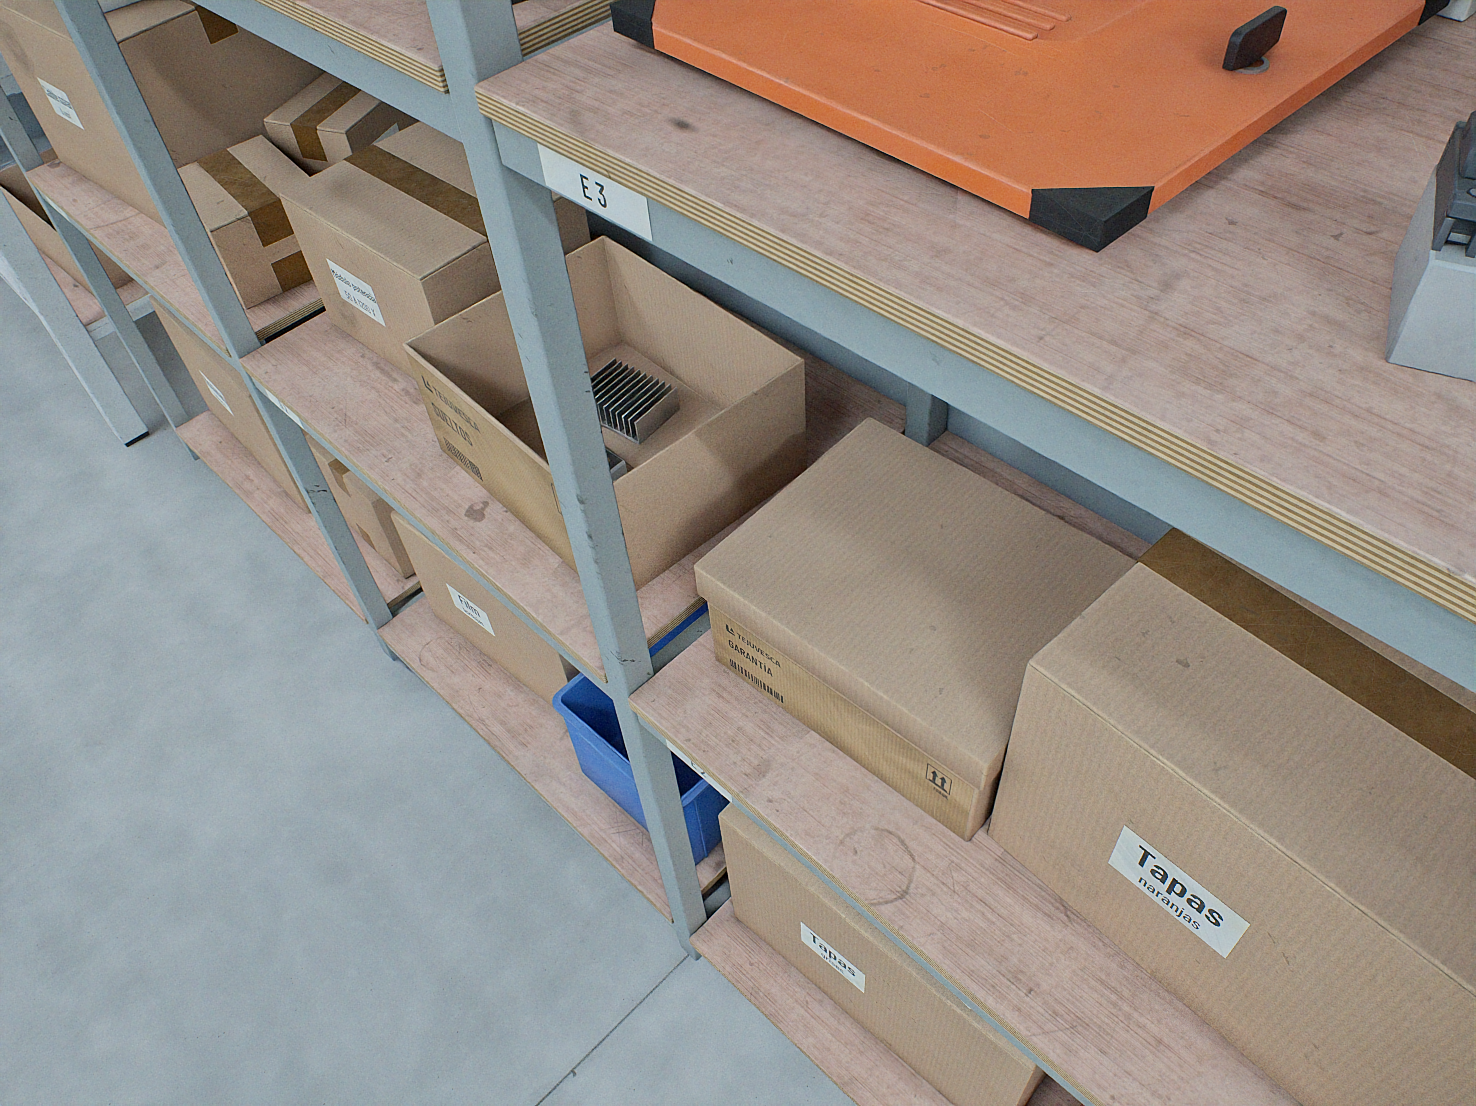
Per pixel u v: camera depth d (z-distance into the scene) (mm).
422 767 1834
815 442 1279
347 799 1803
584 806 1657
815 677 952
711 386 1306
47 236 2304
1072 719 746
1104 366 416
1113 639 756
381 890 1693
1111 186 447
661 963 1592
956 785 890
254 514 2256
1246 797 672
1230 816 670
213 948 1646
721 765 1007
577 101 582
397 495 1265
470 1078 1501
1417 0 546
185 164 1601
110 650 2042
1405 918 616
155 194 1275
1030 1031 836
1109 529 1163
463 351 1252
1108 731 721
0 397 2574
